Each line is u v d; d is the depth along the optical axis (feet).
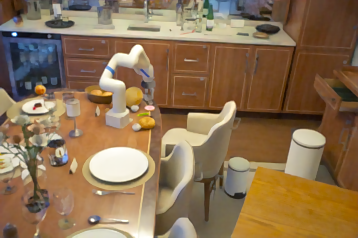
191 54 12.023
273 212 4.341
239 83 12.553
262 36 12.204
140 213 5.274
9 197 5.415
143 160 6.343
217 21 13.377
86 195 5.550
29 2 12.086
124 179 5.840
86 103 8.310
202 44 11.861
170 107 12.983
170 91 12.674
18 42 11.762
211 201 9.247
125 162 6.309
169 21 13.358
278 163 10.927
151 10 12.888
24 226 4.928
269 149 11.596
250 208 4.380
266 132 12.559
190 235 4.687
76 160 6.336
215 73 12.362
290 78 12.482
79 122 7.519
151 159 6.475
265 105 12.983
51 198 5.447
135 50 7.476
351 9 11.361
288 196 4.618
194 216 8.736
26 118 4.636
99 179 5.894
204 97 12.800
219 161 7.944
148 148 6.802
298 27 11.830
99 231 4.831
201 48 11.926
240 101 12.894
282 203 4.493
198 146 7.523
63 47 11.859
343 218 4.316
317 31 11.691
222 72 12.347
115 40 11.764
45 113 7.758
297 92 12.745
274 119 13.457
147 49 11.923
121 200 5.496
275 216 4.282
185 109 13.266
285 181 4.891
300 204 4.495
